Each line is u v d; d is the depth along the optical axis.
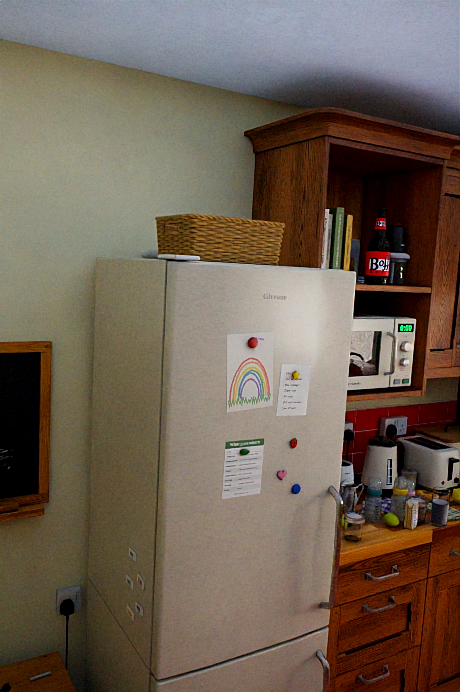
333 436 1.817
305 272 1.677
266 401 1.667
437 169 2.272
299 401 1.726
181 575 1.609
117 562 1.871
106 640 1.974
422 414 2.999
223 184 2.282
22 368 1.984
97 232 2.064
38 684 1.974
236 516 1.668
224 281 1.552
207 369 1.563
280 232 1.814
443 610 2.385
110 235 2.088
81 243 2.041
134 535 1.743
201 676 1.681
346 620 2.103
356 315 2.290
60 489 2.118
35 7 1.594
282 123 2.081
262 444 1.680
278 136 2.170
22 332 1.982
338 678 2.121
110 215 2.079
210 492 1.616
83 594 2.214
